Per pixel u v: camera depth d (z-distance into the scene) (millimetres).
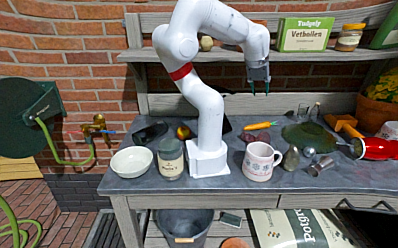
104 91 1089
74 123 1188
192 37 477
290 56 805
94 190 1460
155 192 666
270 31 926
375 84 885
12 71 1035
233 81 1068
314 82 1072
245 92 1098
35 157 1307
